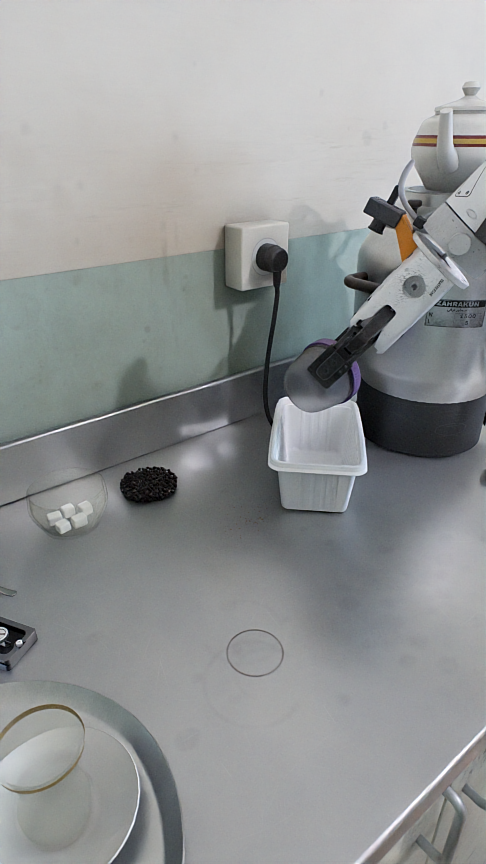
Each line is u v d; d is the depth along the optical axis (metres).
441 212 0.519
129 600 0.558
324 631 0.523
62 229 0.629
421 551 0.622
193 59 0.648
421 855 0.598
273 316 0.788
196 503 0.703
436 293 0.523
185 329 0.782
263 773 0.408
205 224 0.740
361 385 0.835
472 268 0.519
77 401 0.720
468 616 0.539
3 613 0.543
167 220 0.704
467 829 0.708
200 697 0.463
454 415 0.766
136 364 0.754
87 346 0.700
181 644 0.510
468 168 0.656
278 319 0.884
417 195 0.694
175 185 0.693
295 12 0.705
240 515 0.681
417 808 0.391
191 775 0.407
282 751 0.422
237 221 0.769
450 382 0.723
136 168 0.655
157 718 0.446
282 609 0.547
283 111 0.749
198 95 0.668
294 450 0.815
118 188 0.650
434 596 0.562
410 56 0.850
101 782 0.392
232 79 0.687
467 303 0.672
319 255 0.887
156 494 0.705
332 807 0.387
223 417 0.875
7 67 0.540
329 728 0.439
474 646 0.508
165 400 0.793
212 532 0.652
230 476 0.757
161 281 0.730
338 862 0.358
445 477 0.755
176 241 0.723
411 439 0.789
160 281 0.729
